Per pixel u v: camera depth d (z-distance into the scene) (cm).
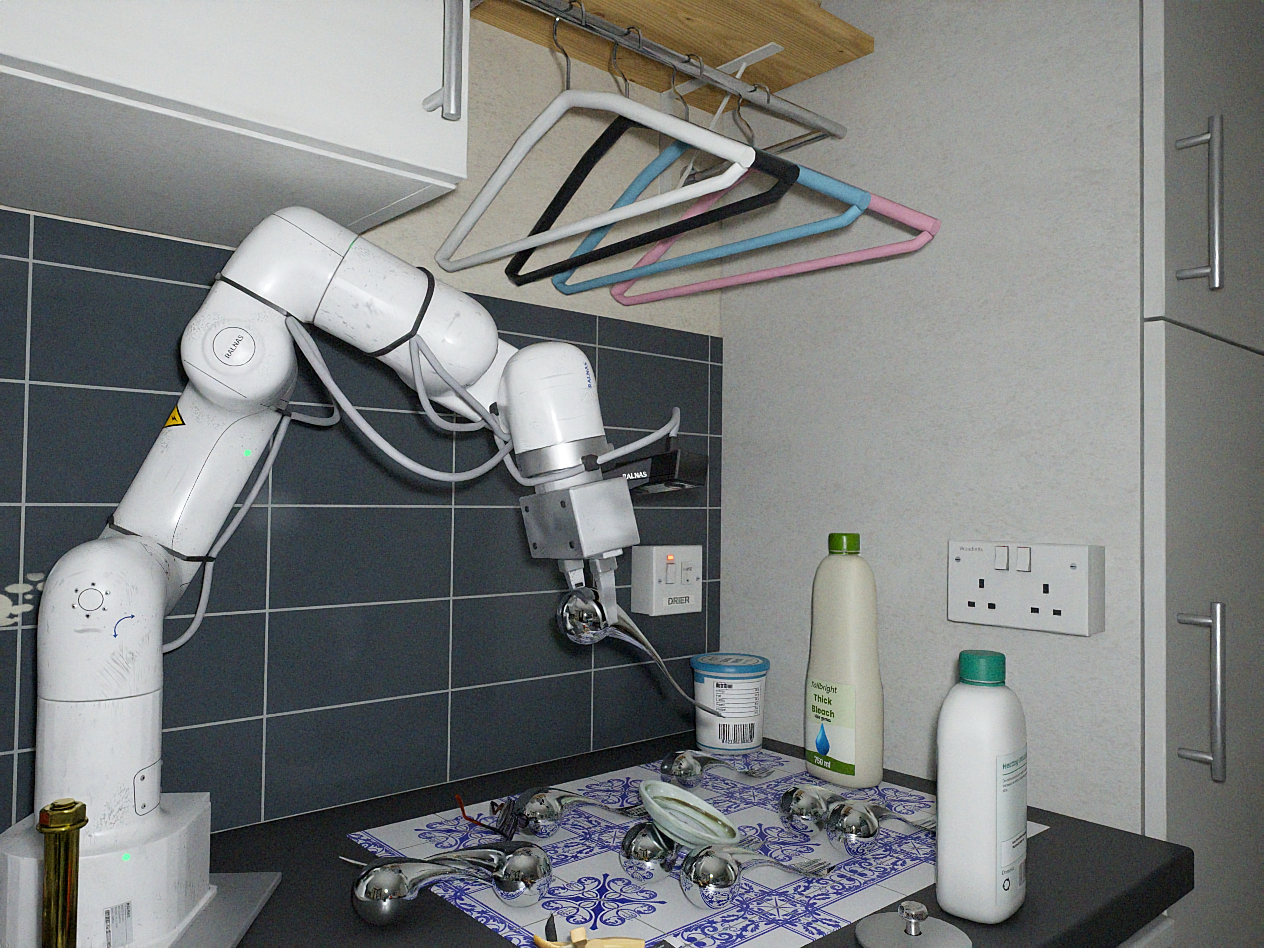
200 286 89.9
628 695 124.9
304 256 69.7
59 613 64.5
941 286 111.5
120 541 68.7
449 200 108.9
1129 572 94.8
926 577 111.9
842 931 71.4
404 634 103.5
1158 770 92.5
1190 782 96.4
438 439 106.6
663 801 83.6
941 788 75.0
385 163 68.4
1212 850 100.4
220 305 68.5
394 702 102.6
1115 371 96.4
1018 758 74.6
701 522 134.4
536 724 115.0
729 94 122.4
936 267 112.1
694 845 78.4
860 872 82.6
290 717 95.1
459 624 108.1
